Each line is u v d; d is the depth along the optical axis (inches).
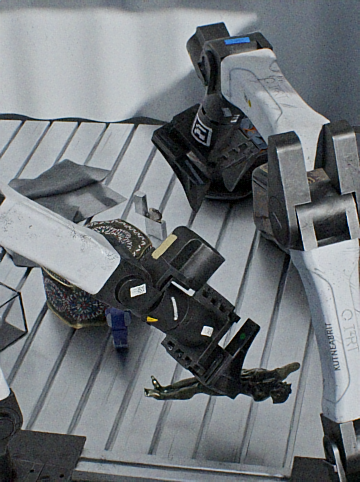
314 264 47.49
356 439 48.36
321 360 49.60
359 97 84.91
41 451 56.85
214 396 62.84
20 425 52.68
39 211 48.43
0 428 51.79
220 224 76.28
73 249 49.61
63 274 50.03
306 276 48.50
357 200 47.58
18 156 86.02
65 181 81.43
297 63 83.62
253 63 51.68
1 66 89.79
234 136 59.64
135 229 69.84
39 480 54.62
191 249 53.01
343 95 84.84
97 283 50.68
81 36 86.26
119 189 80.94
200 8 82.79
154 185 81.06
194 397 62.19
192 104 87.28
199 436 59.80
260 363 64.21
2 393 51.26
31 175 83.49
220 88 53.43
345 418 48.20
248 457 58.07
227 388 57.58
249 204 78.10
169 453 58.71
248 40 53.32
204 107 57.02
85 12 84.90
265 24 82.65
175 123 59.03
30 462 55.69
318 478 54.00
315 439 58.79
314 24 81.47
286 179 46.56
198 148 58.54
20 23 86.62
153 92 88.12
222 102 55.74
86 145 86.67
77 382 63.89
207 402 61.79
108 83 87.66
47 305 70.75
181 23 83.46
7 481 54.22
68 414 61.72
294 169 46.57
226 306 56.42
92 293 50.98
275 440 58.96
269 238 74.05
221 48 52.85
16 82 90.22
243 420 60.39
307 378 62.82
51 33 86.50
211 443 59.11
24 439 57.66
